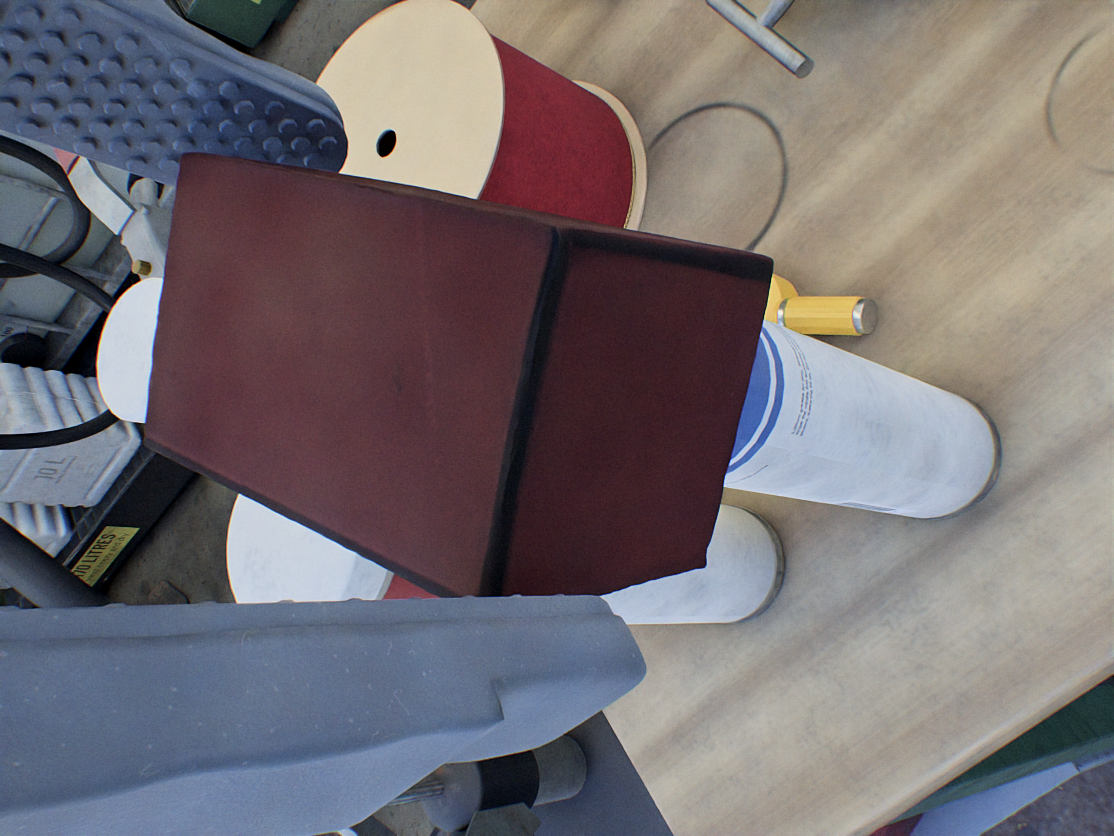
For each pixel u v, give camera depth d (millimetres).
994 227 437
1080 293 412
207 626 90
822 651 455
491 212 128
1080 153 420
